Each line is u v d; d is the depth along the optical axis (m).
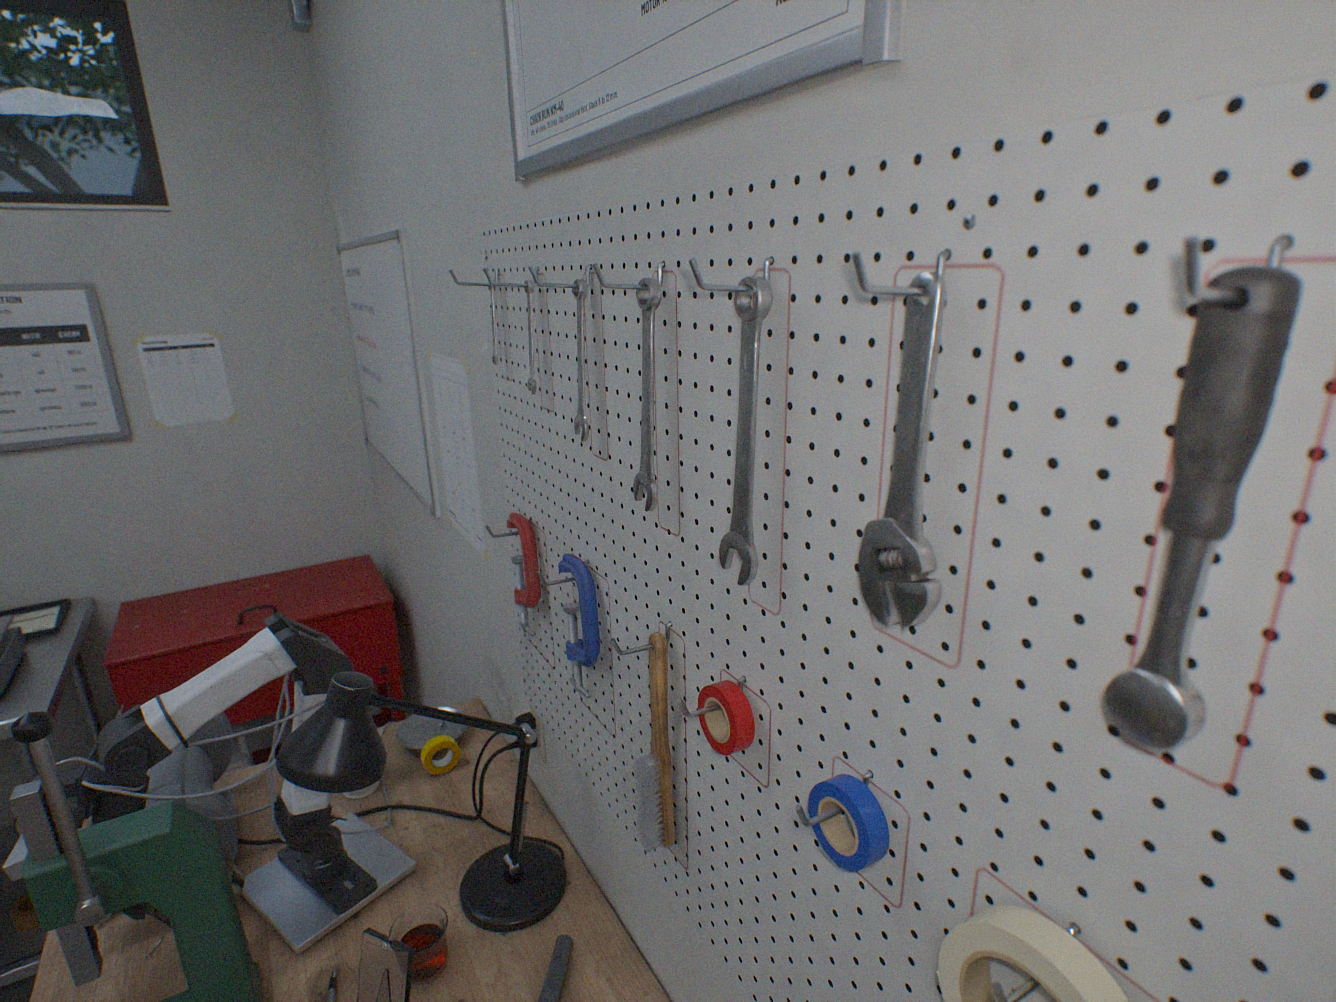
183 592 2.392
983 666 0.424
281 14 2.200
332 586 2.413
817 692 0.564
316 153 2.334
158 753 0.962
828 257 0.475
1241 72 0.295
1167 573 0.301
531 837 1.272
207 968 0.905
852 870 0.514
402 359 1.766
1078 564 0.364
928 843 0.488
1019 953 0.395
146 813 0.867
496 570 1.403
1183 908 0.348
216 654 2.097
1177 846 0.345
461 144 1.148
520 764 1.135
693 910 0.831
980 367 0.392
